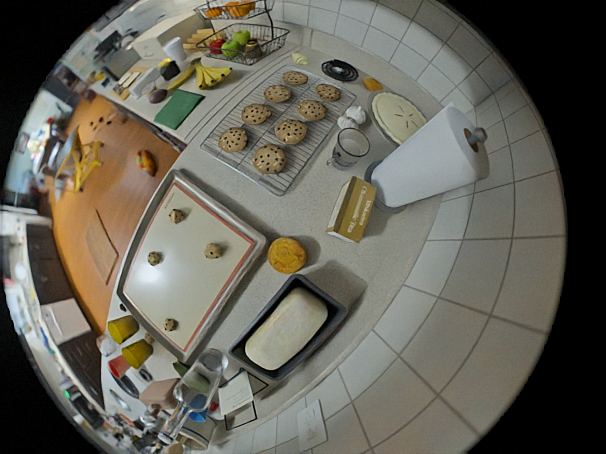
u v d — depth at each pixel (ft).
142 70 1.429
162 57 1.415
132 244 1.311
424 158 0.673
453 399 0.207
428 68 0.803
